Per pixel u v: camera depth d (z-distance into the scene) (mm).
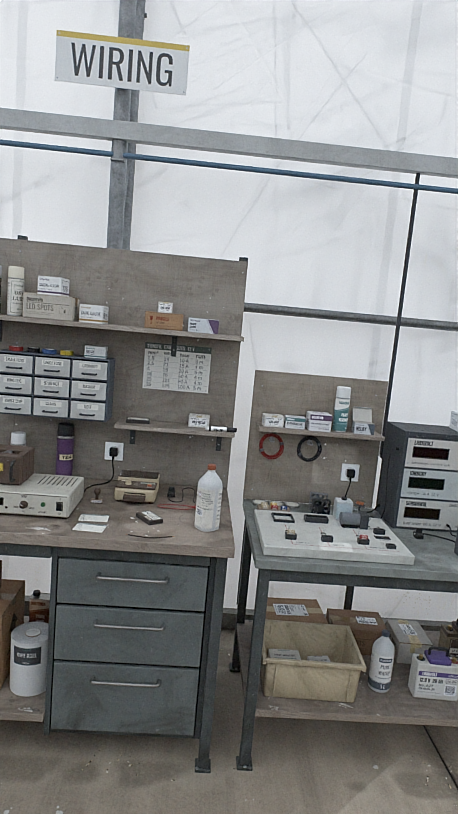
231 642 2977
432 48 2759
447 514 2454
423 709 2185
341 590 3161
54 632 2026
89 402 2409
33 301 2295
